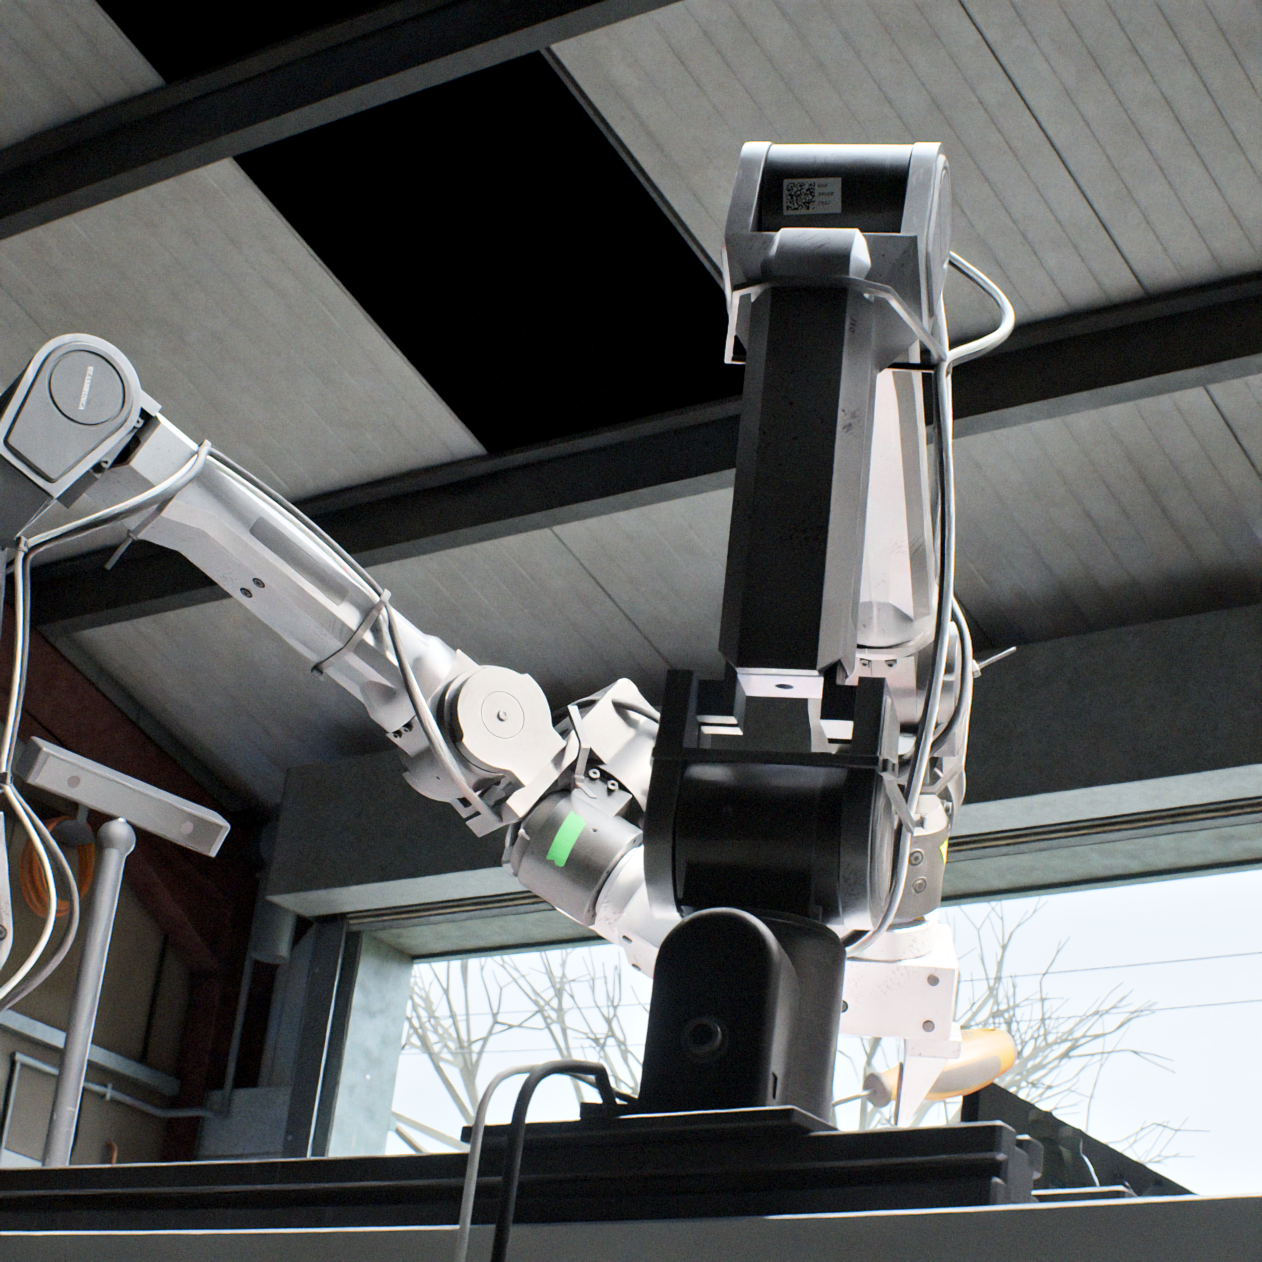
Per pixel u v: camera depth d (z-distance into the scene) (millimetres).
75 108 6982
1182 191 6206
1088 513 7169
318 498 7993
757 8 6126
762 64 6255
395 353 7416
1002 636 7669
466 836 8300
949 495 1096
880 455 1238
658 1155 928
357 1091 8729
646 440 7378
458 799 1509
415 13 6396
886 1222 851
